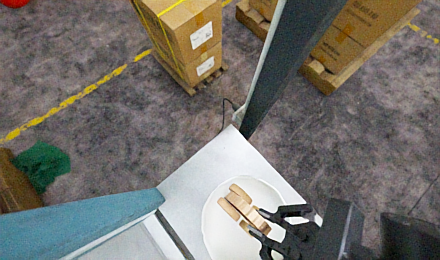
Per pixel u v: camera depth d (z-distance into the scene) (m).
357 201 1.133
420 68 1.445
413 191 1.160
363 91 1.375
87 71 1.380
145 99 1.319
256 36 1.517
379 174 1.187
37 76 1.357
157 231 0.448
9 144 1.201
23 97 1.303
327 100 1.346
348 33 1.019
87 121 1.259
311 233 0.251
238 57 1.448
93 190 1.123
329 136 1.260
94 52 1.434
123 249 0.435
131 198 0.324
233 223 0.448
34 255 0.147
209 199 0.428
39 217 0.169
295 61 0.243
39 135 1.222
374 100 1.353
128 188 1.130
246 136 0.707
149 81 1.365
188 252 0.446
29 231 0.155
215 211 0.451
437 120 1.312
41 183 1.103
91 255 0.431
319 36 0.225
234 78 1.388
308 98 1.348
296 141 1.244
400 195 1.151
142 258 0.430
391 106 1.340
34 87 1.329
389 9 0.834
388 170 1.196
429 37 1.538
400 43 1.517
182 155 1.200
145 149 1.207
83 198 1.108
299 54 0.229
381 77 1.416
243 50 1.470
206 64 1.187
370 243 1.066
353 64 1.294
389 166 1.205
